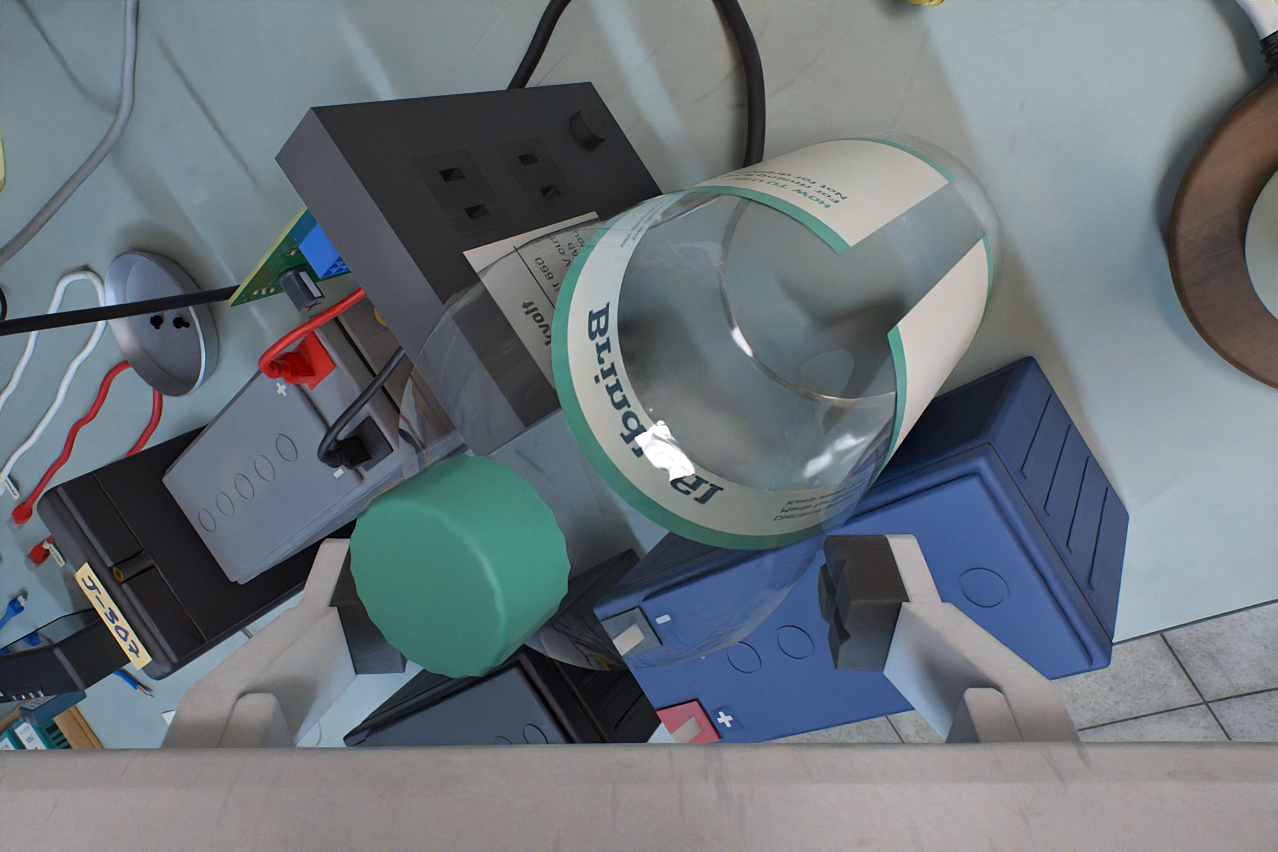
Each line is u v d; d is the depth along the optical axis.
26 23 0.513
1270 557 0.283
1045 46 0.265
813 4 0.294
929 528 0.237
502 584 0.120
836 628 0.152
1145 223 0.268
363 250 0.241
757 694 0.288
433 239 0.241
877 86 0.293
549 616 0.136
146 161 0.502
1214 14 0.243
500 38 0.359
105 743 0.845
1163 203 0.264
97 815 0.105
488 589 0.120
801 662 0.275
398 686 0.561
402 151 0.248
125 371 0.592
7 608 0.829
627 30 0.330
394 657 0.151
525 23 0.351
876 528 0.245
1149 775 0.108
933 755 0.111
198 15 0.441
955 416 0.276
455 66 0.374
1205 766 0.110
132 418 0.609
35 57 0.520
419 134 0.257
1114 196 0.270
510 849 0.102
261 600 0.433
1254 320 0.249
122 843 0.103
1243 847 0.102
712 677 0.296
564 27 0.343
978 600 0.237
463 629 0.126
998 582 0.233
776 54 0.306
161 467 0.428
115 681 0.781
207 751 0.113
